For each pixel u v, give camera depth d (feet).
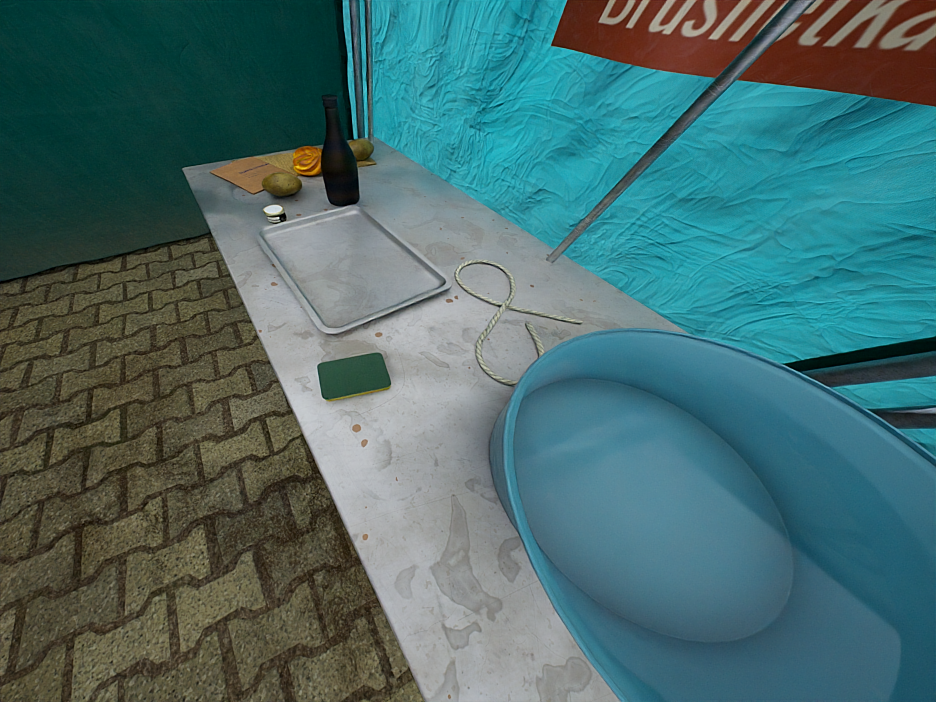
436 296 1.758
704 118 1.798
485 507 1.077
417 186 2.625
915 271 1.434
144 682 2.226
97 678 2.234
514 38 2.491
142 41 3.235
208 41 3.455
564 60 2.273
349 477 1.131
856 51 1.192
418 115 3.914
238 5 3.316
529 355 1.503
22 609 2.466
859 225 1.522
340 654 2.335
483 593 0.929
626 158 2.253
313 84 4.343
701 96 1.040
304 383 1.379
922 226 1.384
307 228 2.165
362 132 5.112
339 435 1.230
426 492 1.104
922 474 0.776
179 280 5.004
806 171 1.575
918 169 1.321
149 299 4.721
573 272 1.921
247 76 3.925
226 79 3.828
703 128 1.829
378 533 1.021
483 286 1.821
